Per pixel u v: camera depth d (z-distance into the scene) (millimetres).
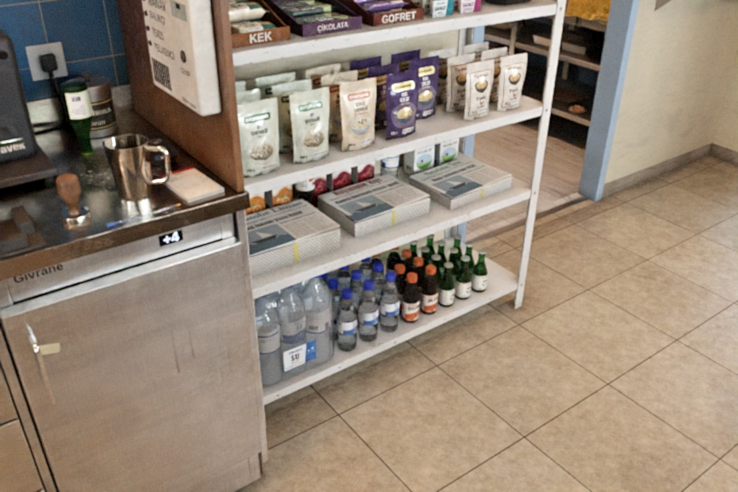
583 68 4472
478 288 2436
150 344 1387
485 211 2219
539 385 2200
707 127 3784
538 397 2151
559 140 4106
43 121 1672
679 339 2416
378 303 2248
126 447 1461
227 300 1458
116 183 1317
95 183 1396
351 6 1746
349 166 1794
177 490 1607
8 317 1182
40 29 1585
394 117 1863
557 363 2297
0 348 1217
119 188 1319
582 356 2330
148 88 1637
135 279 1303
